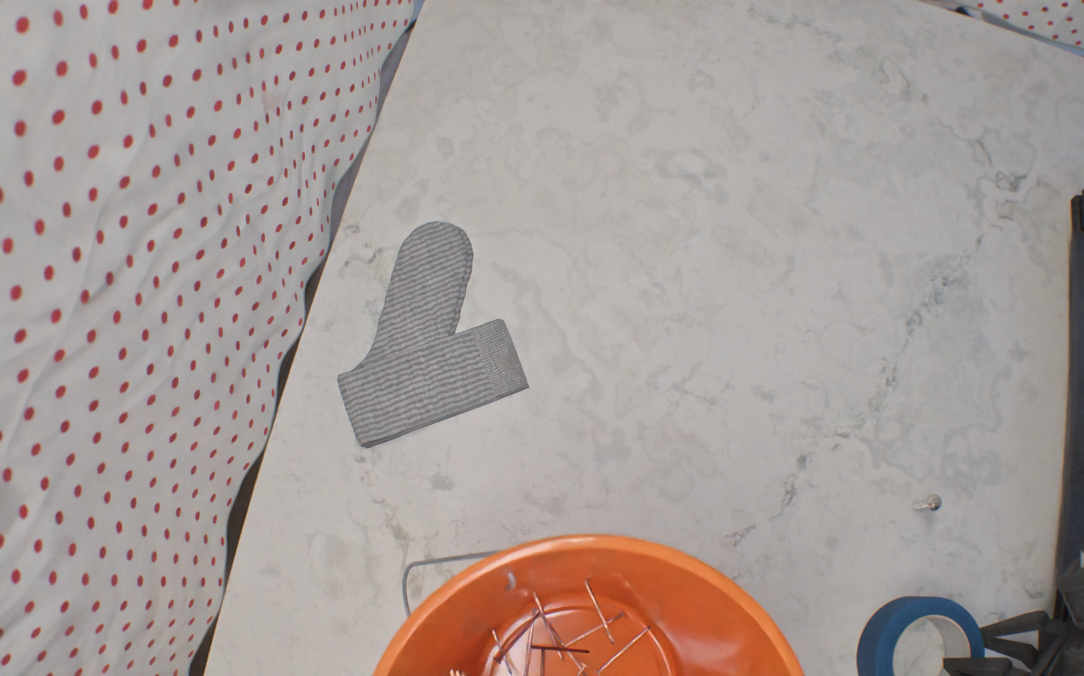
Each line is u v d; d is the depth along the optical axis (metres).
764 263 0.745
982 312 0.721
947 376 0.704
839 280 0.737
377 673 0.397
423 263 0.753
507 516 0.690
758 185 0.769
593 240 0.760
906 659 0.633
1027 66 0.804
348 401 0.708
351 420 0.704
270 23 0.557
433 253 0.756
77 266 0.396
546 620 0.640
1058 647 0.527
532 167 0.786
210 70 0.480
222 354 0.602
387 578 0.679
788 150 0.780
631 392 0.716
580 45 0.827
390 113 0.813
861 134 0.782
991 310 0.721
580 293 0.745
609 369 0.723
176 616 0.593
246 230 0.601
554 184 0.779
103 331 0.431
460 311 0.744
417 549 0.685
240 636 0.668
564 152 0.789
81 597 0.449
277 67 0.594
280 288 0.679
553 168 0.784
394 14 0.802
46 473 0.417
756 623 0.398
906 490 0.676
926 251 0.742
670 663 0.643
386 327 0.737
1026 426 0.685
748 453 0.695
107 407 0.463
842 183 0.767
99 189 0.409
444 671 0.531
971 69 0.804
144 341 0.480
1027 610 0.636
